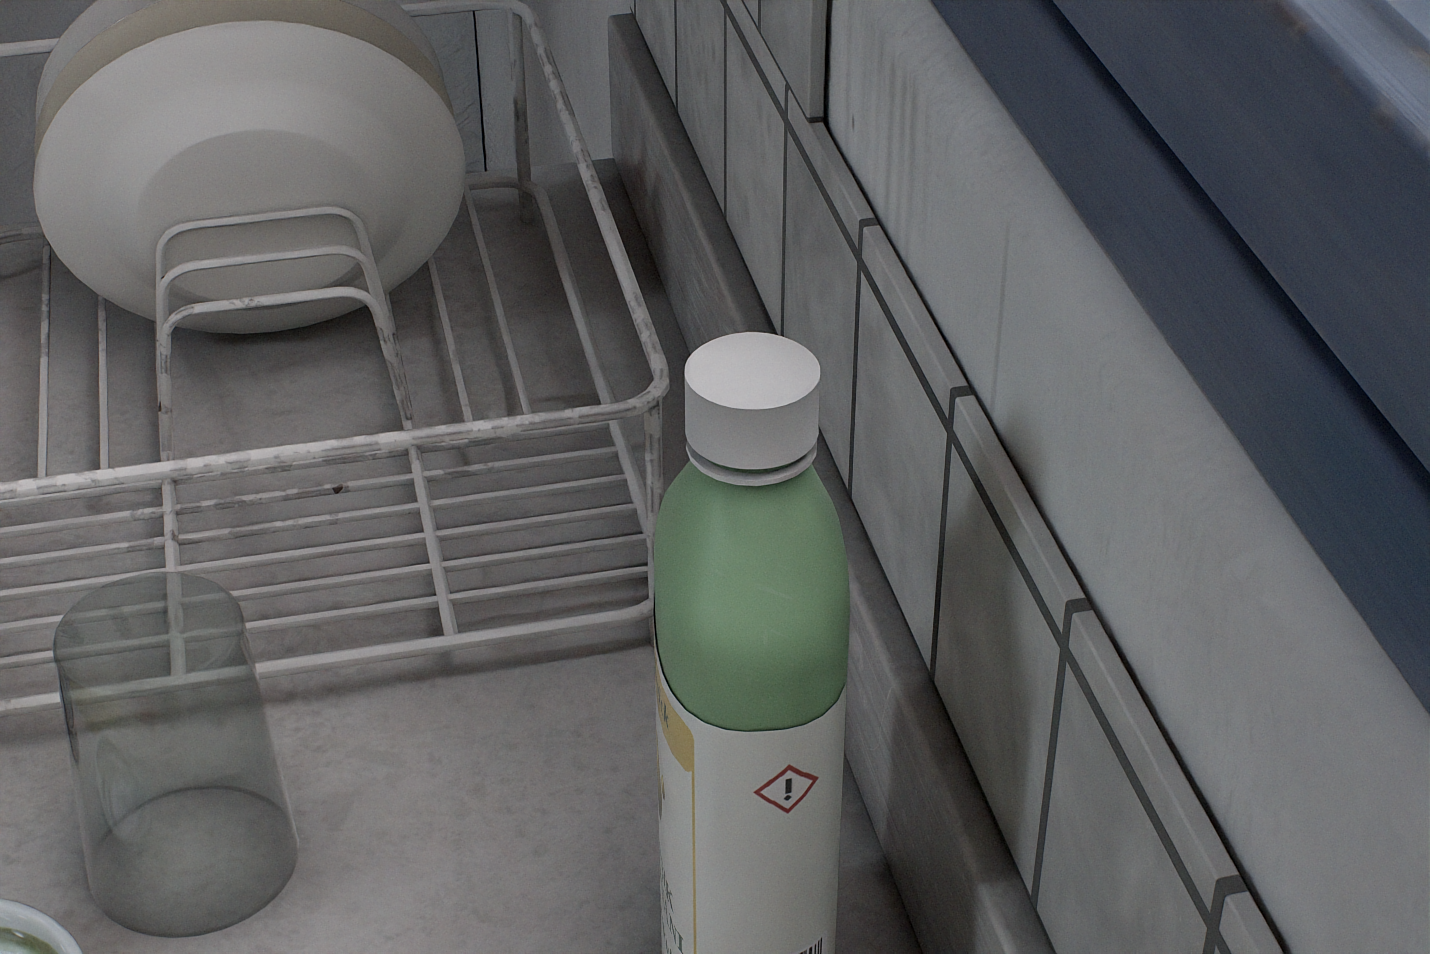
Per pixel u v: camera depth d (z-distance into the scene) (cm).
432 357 103.1
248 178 92.9
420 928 75.7
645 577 90.4
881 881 77.3
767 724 59.3
